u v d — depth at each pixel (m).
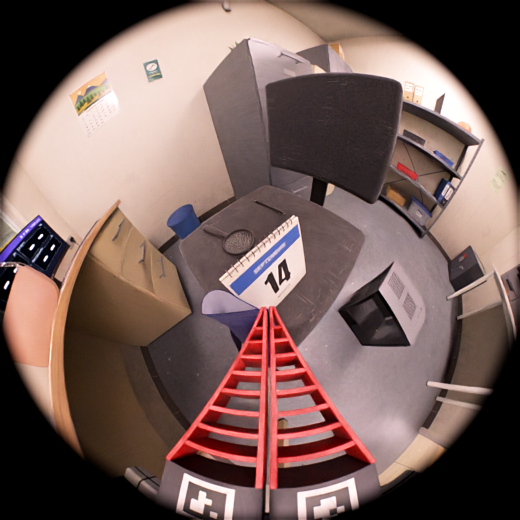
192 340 0.616
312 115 0.157
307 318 0.210
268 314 0.088
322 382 0.393
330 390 0.346
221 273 0.287
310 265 0.267
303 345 0.545
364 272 0.689
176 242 1.115
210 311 0.189
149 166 0.491
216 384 0.450
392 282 0.278
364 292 0.426
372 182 0.189
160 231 0.922
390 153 0.097
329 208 1.068
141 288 0.336
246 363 0.054
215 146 0.723
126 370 0.225
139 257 0.414
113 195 0.384
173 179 0.714
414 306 0.195
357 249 0.271
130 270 0.309
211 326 0.663
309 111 0.150
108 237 0.218
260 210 0.388
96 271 0.150
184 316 0.646
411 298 0.217
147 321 0.438
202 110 0.387
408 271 0.574
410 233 0.759
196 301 0.761
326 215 0.343
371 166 0.162
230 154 0.725
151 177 0.564
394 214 0.951
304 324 0.206
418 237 0.700
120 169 0.315
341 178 0.256
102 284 0.180
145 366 0.397
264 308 0.092
